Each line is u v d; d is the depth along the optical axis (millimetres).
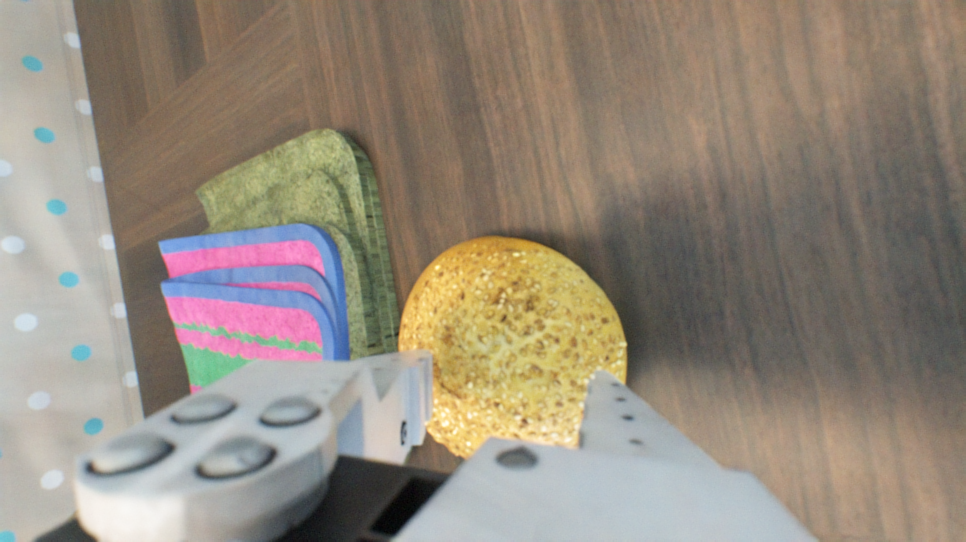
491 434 129
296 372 67
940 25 99
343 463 57
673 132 129
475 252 141
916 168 103
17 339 294
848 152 109
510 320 124
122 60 310
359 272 180
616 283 142
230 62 243
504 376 123
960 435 103
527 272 128
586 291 128
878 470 111
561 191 149
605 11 137
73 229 325
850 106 108
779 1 114
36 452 292
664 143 131
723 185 124
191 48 262
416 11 174
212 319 226
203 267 231
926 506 107
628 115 136
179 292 233
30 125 316
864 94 107
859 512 114
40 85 324
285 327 195
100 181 342
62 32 339
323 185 192
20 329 296
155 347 319
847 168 110
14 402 288
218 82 250
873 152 107
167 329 307
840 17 108
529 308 124
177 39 270
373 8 186
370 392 74
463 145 168
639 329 139
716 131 124
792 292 117
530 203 155
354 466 56
